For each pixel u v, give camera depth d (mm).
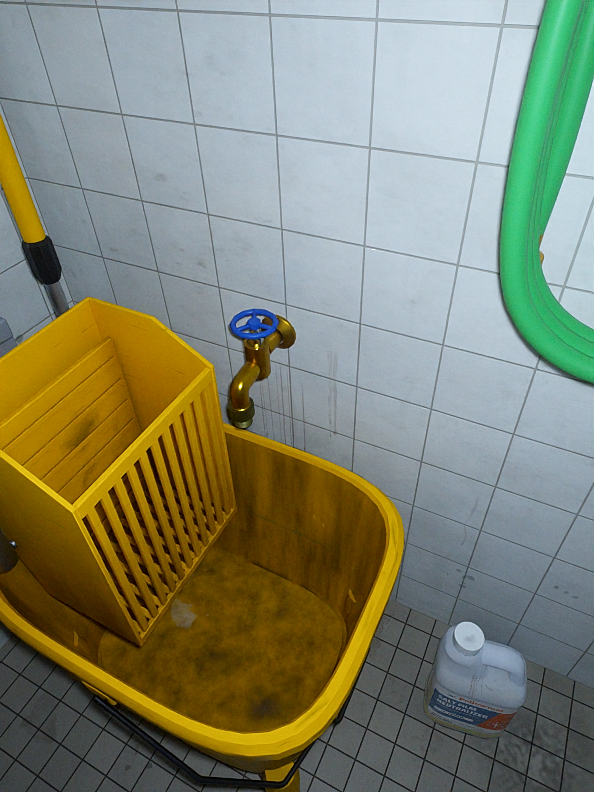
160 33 579
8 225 812
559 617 887
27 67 688
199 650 942
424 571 984
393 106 517
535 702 956
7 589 717
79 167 754
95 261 865
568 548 778
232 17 534
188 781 886
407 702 963
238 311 787
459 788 868
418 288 627
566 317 518
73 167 759
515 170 407
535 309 482
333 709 575
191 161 662
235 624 974
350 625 912
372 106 526
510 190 419
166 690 896
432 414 738
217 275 761
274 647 942
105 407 760
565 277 543
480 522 831
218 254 736
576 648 918
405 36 477
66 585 714
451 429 740
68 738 937
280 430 918
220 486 820
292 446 931
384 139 540
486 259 569
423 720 941
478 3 439
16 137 774
